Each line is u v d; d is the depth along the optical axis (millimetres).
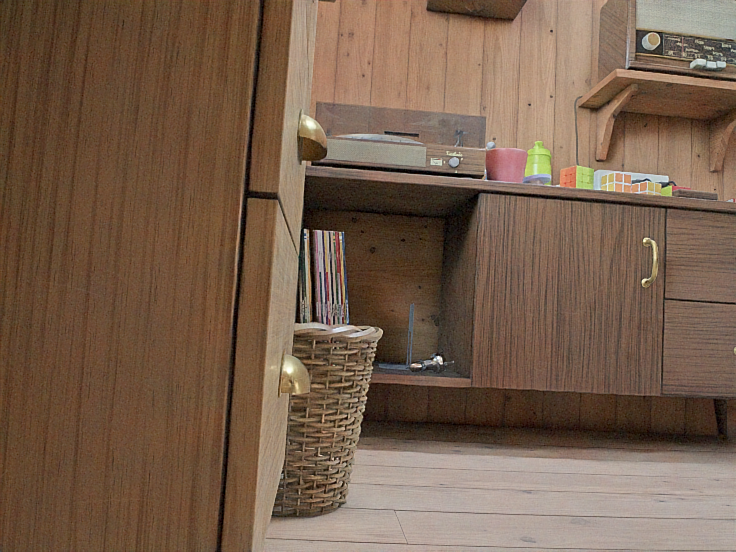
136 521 369
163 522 370
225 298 382
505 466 1284
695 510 1020
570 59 1904
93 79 386
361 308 1783
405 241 1807
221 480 378
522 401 1814
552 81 1894
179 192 385
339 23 1858
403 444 1456
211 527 372
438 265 1809
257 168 394
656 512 999
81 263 377
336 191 1529
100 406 372
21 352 371
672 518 971
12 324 372
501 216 1414
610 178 1482
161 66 390
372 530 840
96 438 370
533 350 1397
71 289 376
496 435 1651
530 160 1759
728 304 1440
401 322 1789
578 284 1416
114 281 378
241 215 389
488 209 1413
